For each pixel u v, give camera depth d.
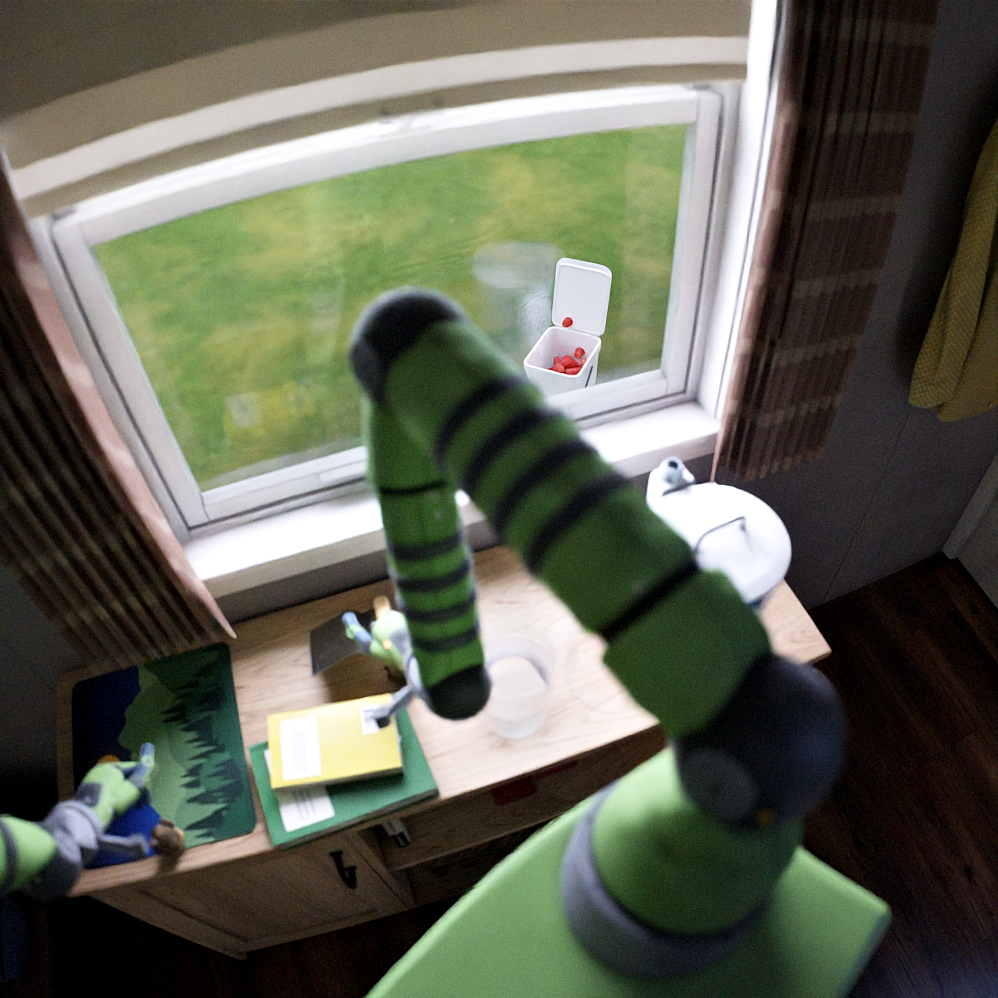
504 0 0.645
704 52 0.751
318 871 1.077
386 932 1.441
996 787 1.553
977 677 1.769
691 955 0.480
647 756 1.302
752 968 0.505
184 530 1.057
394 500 0.644
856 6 0.639
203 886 0.990
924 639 1.865
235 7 0.563
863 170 0.807
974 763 1.605
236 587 1.088
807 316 0.966
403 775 0.940
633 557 0.456
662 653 0.437
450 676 0.748
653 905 0.472
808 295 0.941
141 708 1.040
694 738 0.435
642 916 0.484
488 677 0.770
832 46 0.626
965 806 1.533
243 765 0.981
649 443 1.173
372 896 1.249
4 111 0.537
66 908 1.431
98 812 0.672
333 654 1.026
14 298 0.587
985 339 1.116
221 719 1.030
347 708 0.982
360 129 0.788
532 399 0.519
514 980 0.512
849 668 1.826
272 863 0.993
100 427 0.733
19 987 0.932
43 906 1.043
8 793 1.309
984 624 1.879
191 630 0.996
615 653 0.455
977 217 0.917
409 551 0.662
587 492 0.475
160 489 0.986
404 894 1.316
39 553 0.798
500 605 1.158
